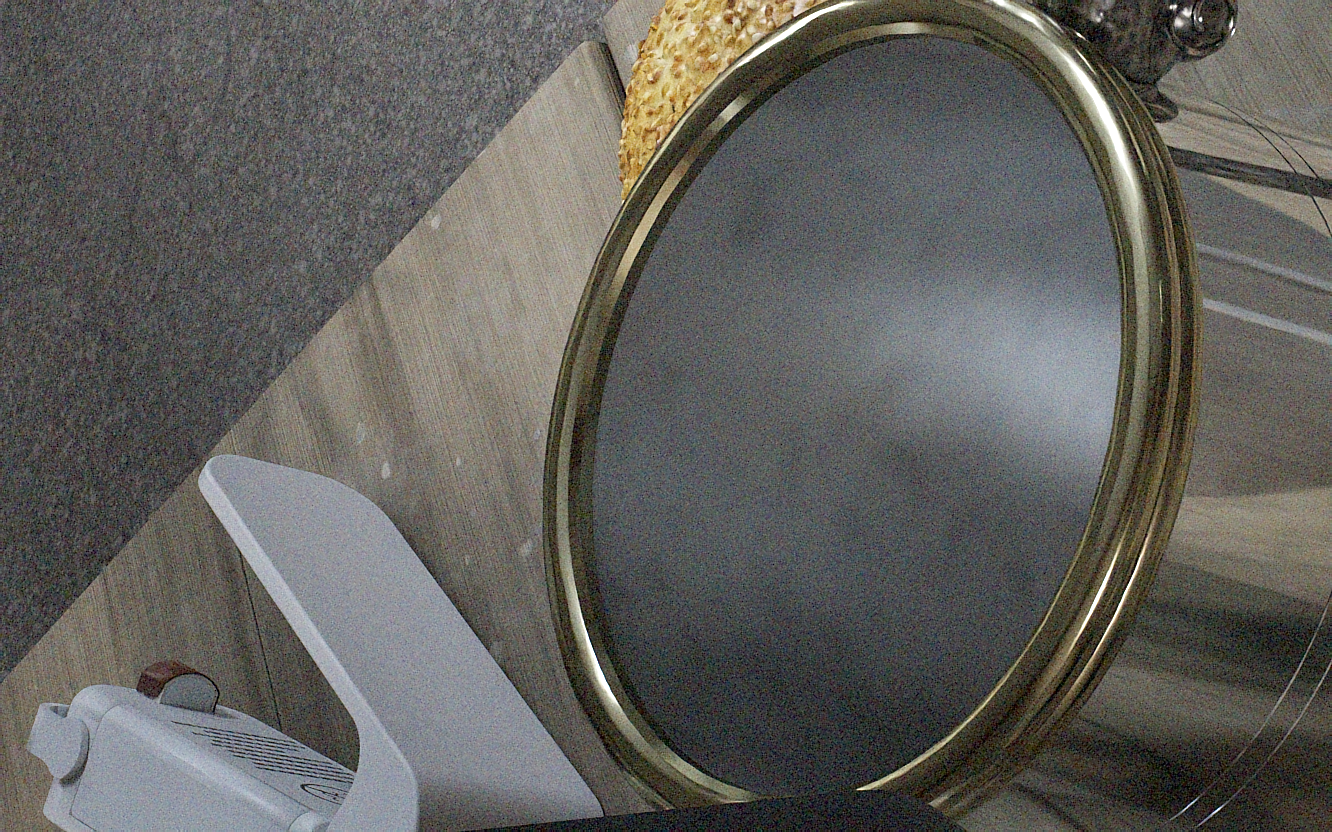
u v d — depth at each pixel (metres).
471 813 0.494
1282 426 0.298
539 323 0.563
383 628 0.531
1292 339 0.302
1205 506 0.291
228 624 0.601
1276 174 0.317
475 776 0.500
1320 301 0.307
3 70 2.654
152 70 2.490
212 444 2.284
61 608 2.358
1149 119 0.300
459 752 0.505
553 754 0.522
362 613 0.532
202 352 2.327
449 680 0.526
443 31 2.235
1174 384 0.284
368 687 0.508
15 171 2.592
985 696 0.287
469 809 0.494
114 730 0.546
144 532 0.630
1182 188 0.296
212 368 2.312
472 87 2.192
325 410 0.600
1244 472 0.294
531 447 0.555
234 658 0.597
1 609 2.414
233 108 2.394
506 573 0.549
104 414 2.394
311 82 2.331
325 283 2.245
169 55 2.479
